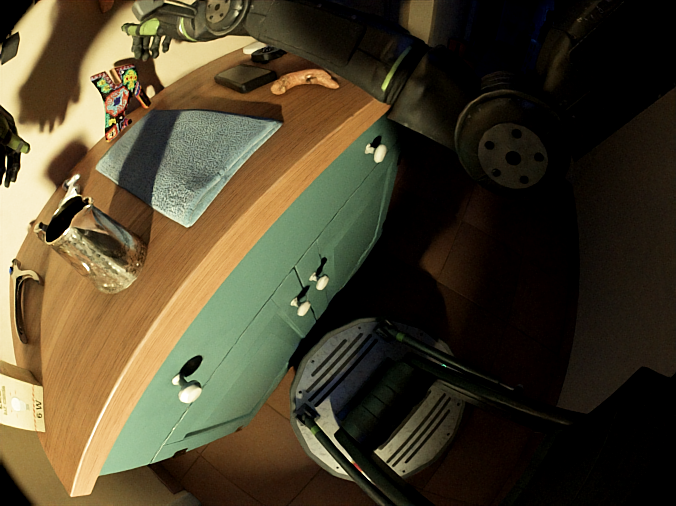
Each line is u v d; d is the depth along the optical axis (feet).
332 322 3.046
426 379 1.628
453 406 1.788
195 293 0.558
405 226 3.695
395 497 0.871
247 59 1.301
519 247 3.453
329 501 1.908
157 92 1.250
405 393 1.576
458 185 4.111
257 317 1.156
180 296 0.511
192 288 0.540
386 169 1.945
